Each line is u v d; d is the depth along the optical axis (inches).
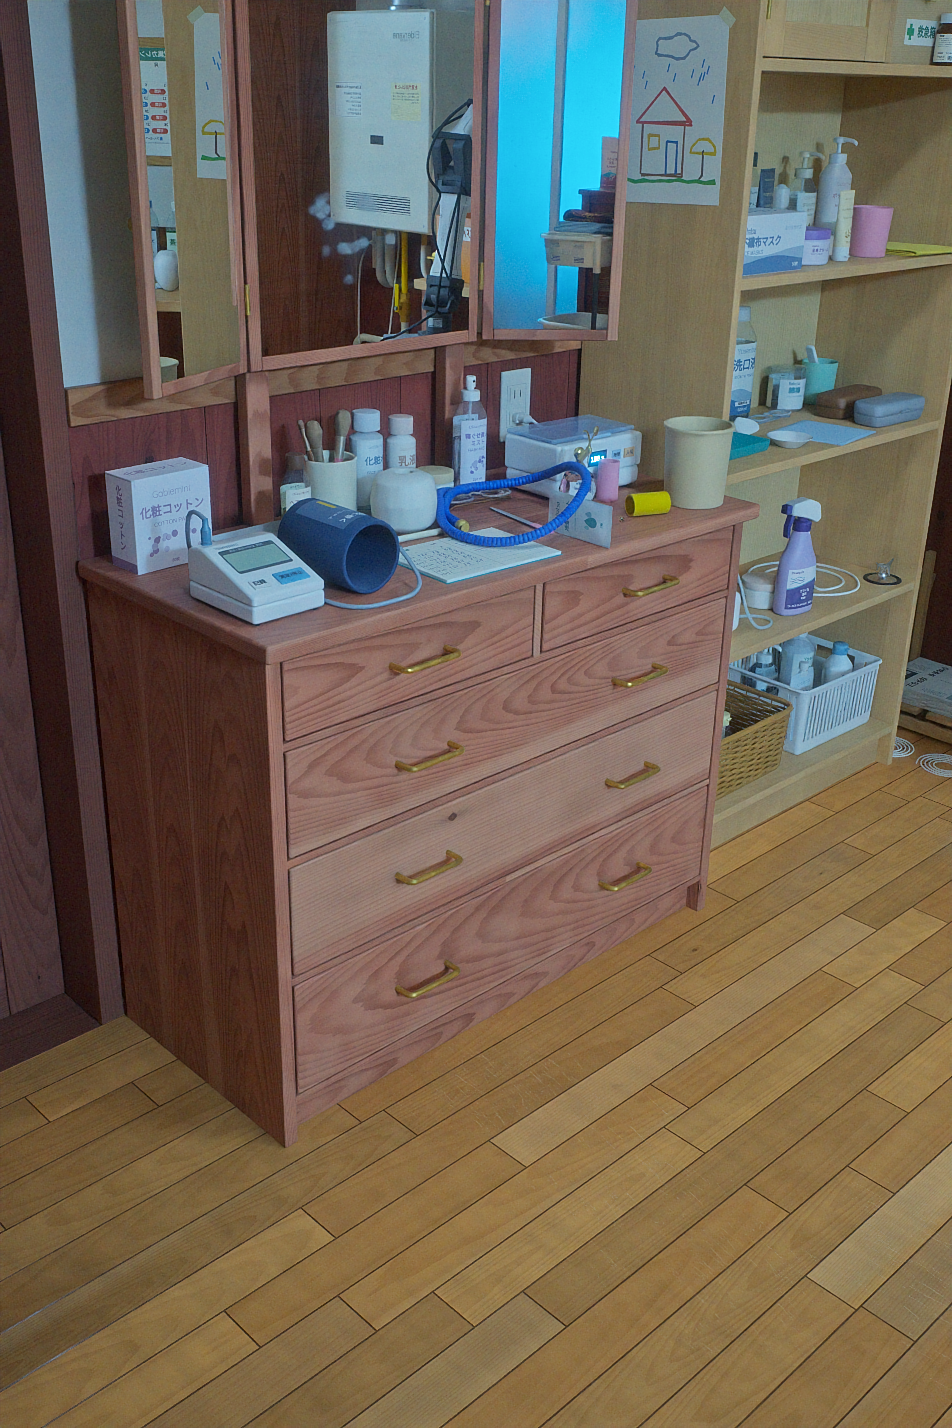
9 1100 81.65
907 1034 89.15
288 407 83.85
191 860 77.31
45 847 86.36
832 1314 68.65
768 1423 62.99
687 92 87.45
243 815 71.98
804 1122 81.36
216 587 69.13
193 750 73.89
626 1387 64.57
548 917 89.13
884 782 121.54
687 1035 88.59
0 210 70.09
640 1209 74.79
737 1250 72.30
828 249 97.12
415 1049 85.49
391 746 74.42
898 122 108.19
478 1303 68.81
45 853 86.49
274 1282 69.75
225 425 81.16
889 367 114.18
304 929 74.10
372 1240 72.41
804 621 108.25
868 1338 67.39
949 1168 78.14
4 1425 62.07
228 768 71.80
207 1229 72.85
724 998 92.26
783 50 85.17
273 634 67.05
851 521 120.53
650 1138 79.85
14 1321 67.24
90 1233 72.43
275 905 72.13
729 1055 86.84
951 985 94.14
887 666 121.81
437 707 75.97
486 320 89.00
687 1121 81.23
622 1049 87.16
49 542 75.87
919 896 104.47
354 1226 73.29
